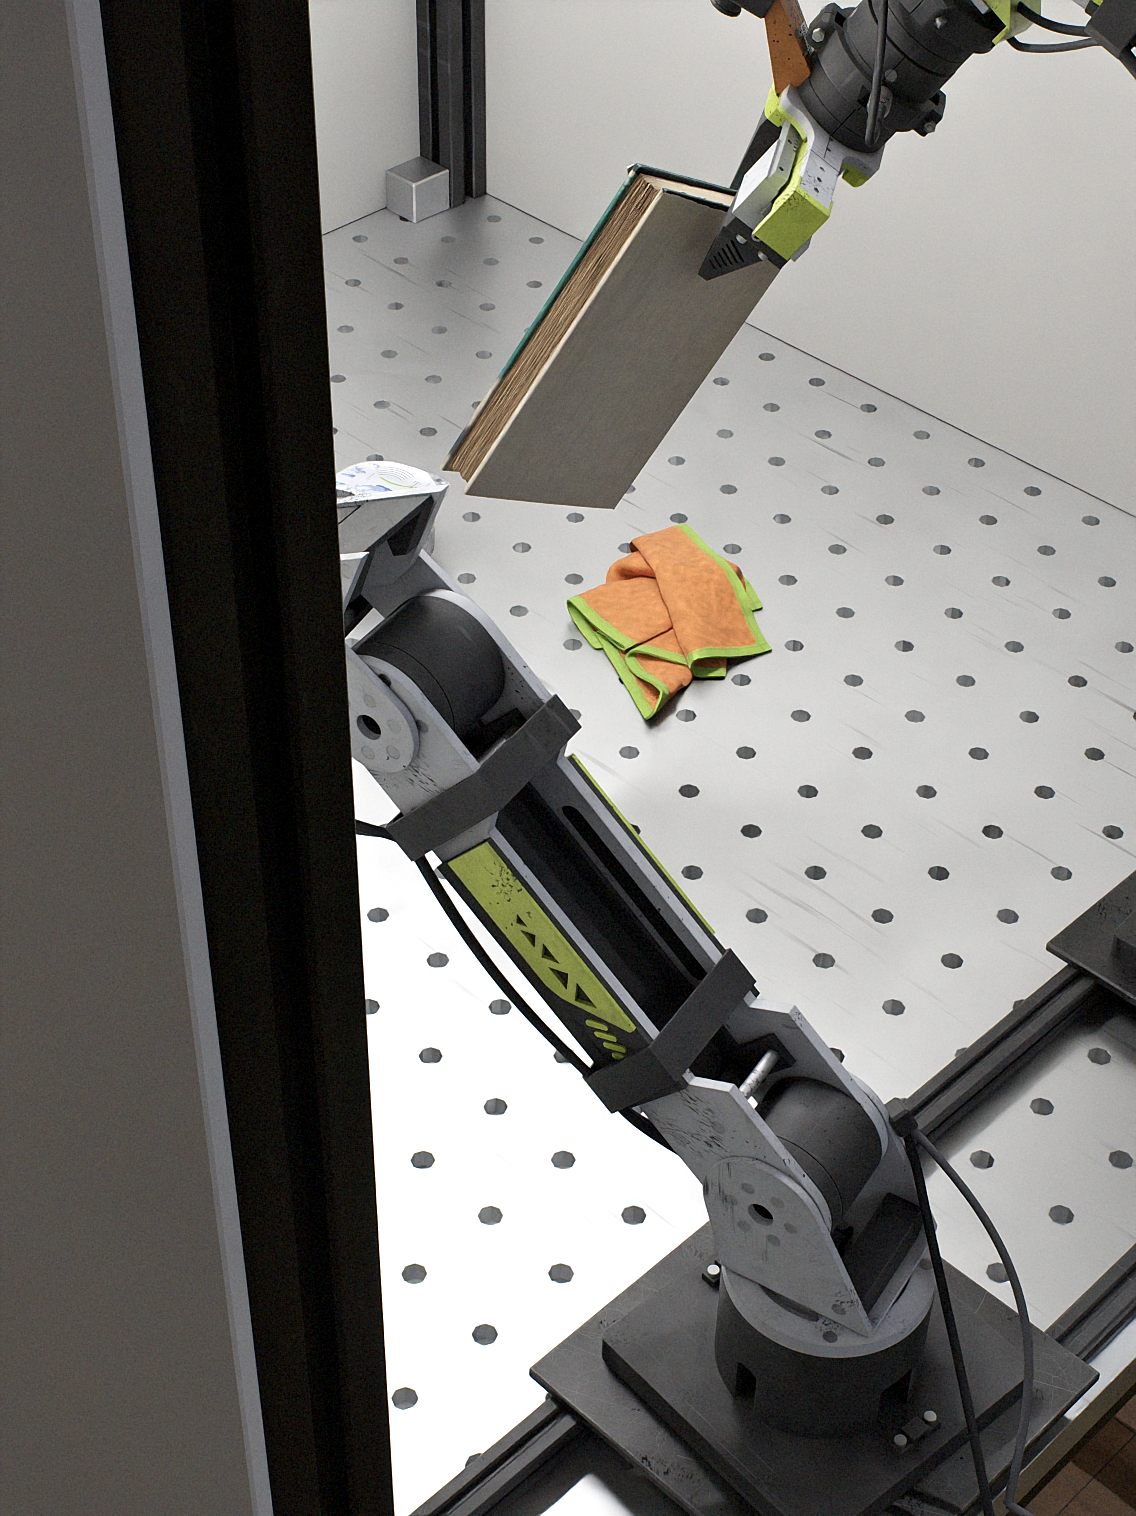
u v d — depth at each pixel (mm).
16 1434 736
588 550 1649
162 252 388
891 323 1772
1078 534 1674
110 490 412
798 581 1626
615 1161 1241
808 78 1193
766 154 1198
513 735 978
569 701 1524
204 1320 569
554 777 1017
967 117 1635
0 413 429
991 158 1636
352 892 510
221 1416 592
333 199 1967
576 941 987
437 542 1653
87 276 385
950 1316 1043
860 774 1476
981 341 1718
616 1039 1000
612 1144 1249
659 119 1848
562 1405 1106
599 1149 1247
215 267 410
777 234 1163
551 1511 1086
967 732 1508
